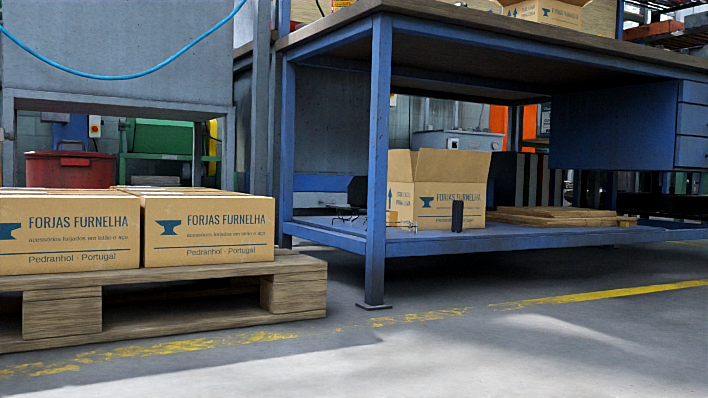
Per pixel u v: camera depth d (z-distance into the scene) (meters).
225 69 2.320
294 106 2.123
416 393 0.986
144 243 1.298
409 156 1.829
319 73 2.352
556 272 2.275
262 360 1.131
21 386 0.965
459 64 2.272
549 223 2.060
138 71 2.158
